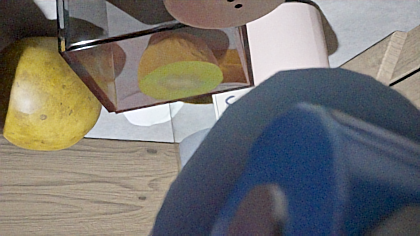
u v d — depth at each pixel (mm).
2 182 481
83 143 536
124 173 544
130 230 520
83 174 522
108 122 516
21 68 313
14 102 315
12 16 339
